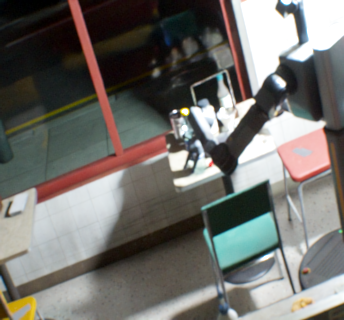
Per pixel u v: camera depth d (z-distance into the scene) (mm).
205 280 4454
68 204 4706
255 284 4271
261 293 4191
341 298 2351
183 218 4863
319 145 4270
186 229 4898
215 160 3244
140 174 4697
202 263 4599
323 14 4460
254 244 3734
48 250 4814
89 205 4730
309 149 4271
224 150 3226
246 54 4421
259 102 3191
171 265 4688
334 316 2352
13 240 4008
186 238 4870
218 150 3257
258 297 4172
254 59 4510
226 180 4216
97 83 4496
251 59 4438
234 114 4137
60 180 4702
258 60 4516
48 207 4694
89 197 4708
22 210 4223
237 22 4338
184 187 3882
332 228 4440
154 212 4816
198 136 3487
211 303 4267
